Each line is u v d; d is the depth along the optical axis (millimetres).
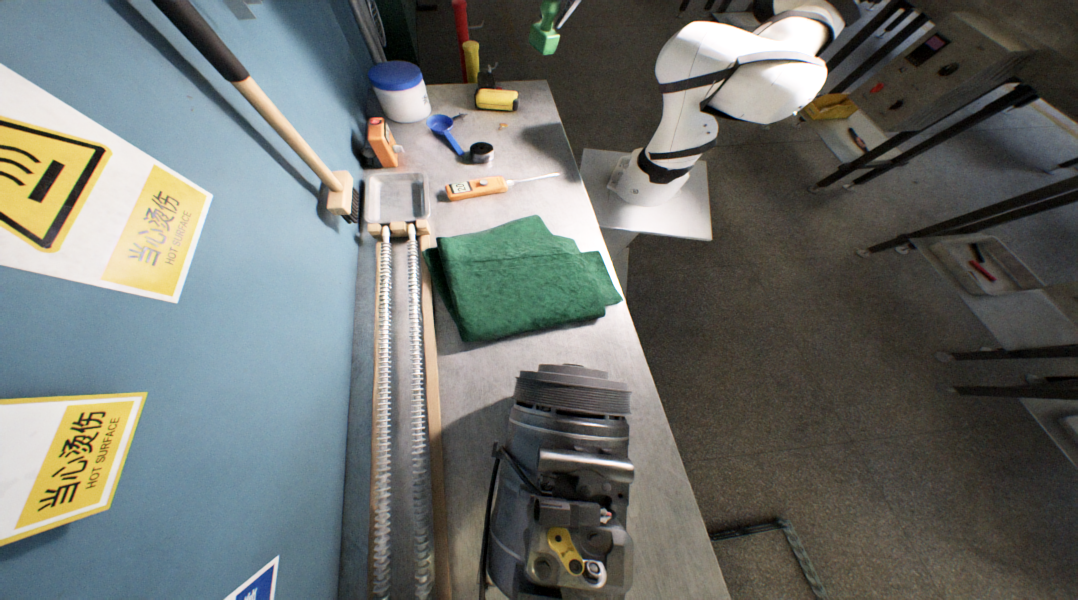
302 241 394
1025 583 1005
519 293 500
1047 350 1061
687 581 370
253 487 266
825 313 1412
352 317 502
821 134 1613
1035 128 2007
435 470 409
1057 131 1998
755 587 991
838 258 1544
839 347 1343
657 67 524
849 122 1658
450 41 2347
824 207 1688
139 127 217
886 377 1290
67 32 184
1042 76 975
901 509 1088
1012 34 995
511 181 625
